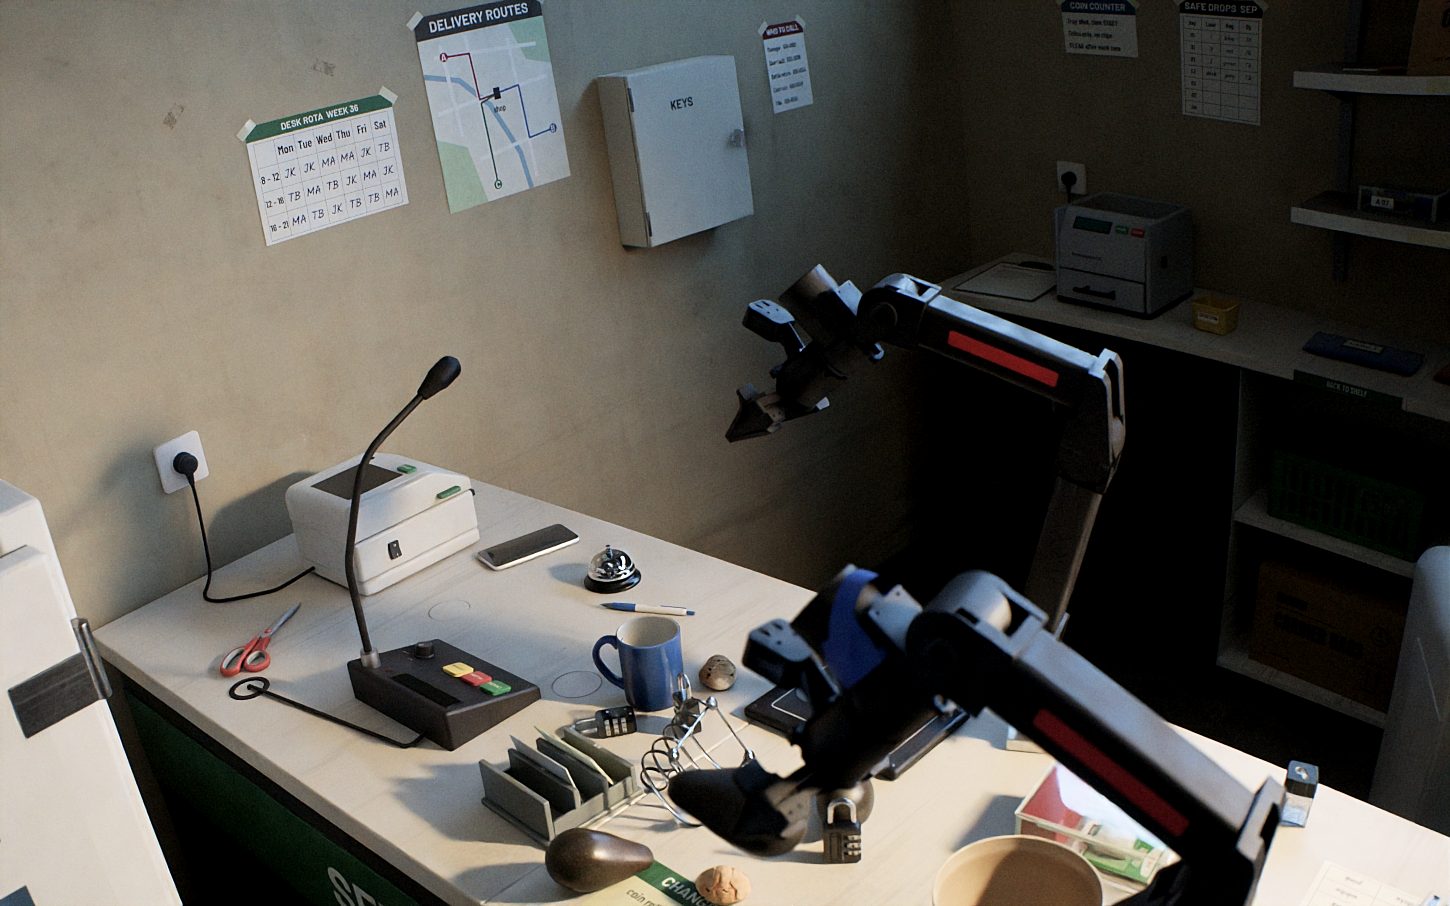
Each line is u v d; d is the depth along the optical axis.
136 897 1.483
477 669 1.780
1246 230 2.734
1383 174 2.387
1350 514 2.658
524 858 1.475
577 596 1.965
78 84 1.816
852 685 0.894
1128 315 2.781
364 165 2.192
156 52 1.876
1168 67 2.672
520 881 1.443
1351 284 2.575
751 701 1.661
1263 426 2.742
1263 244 2.715
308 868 1.884
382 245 2.276
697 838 1.454
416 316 2.375
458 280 2.406
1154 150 2.826
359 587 2.061
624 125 2.447
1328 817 1.273
